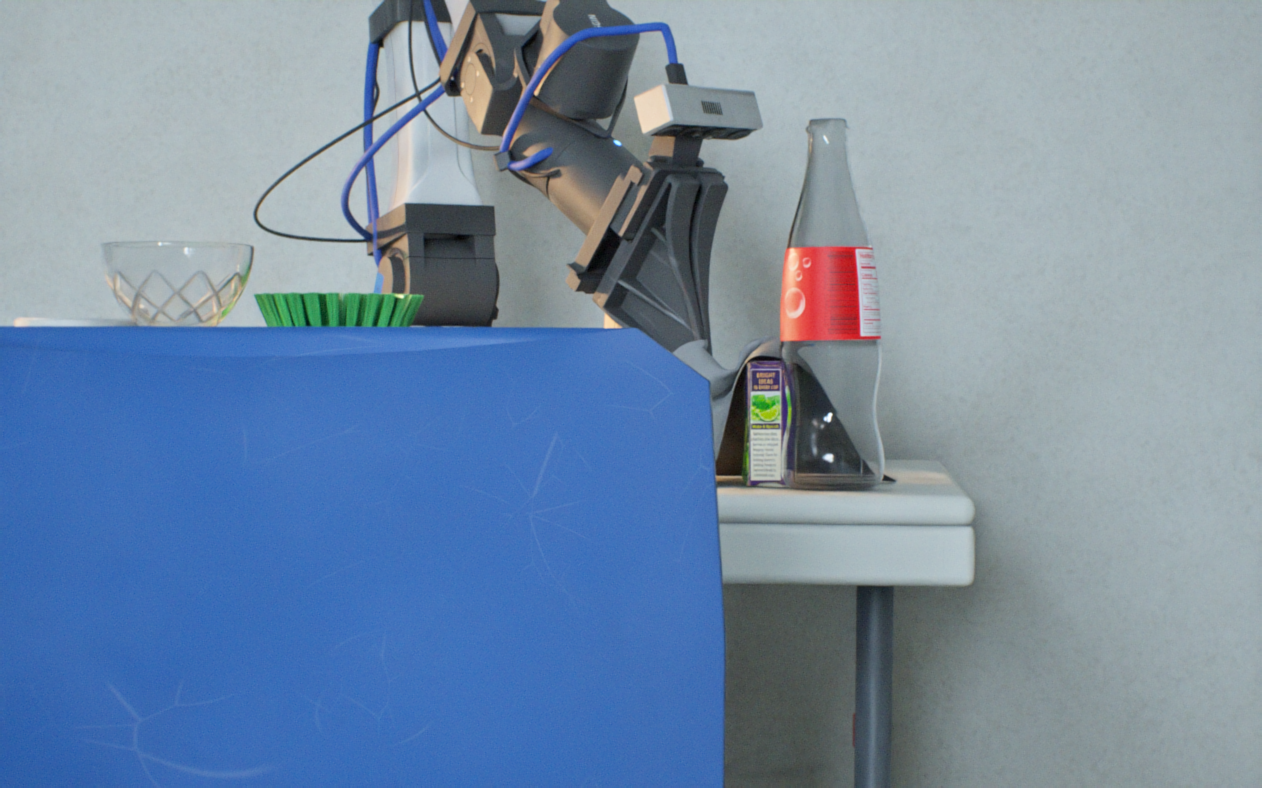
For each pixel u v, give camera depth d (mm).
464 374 983
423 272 1786
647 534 983
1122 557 2024
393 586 1006
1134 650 2024
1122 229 2023
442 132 1689
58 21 2102
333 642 1015
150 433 1014
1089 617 2027
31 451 1027
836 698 2046
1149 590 2022
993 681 2034
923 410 2038
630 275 1566
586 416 979
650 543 984
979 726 2036
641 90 2057
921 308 2038
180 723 1035
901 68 2038
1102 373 2025
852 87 2042
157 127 2094
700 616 985
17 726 1051
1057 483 2029
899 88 2038
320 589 1012
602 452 980
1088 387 2026
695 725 994
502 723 1008
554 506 988
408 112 1709
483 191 2069
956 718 2037
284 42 2084
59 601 1036
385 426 995
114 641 1035
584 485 984
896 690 2041
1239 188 2014
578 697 1000
